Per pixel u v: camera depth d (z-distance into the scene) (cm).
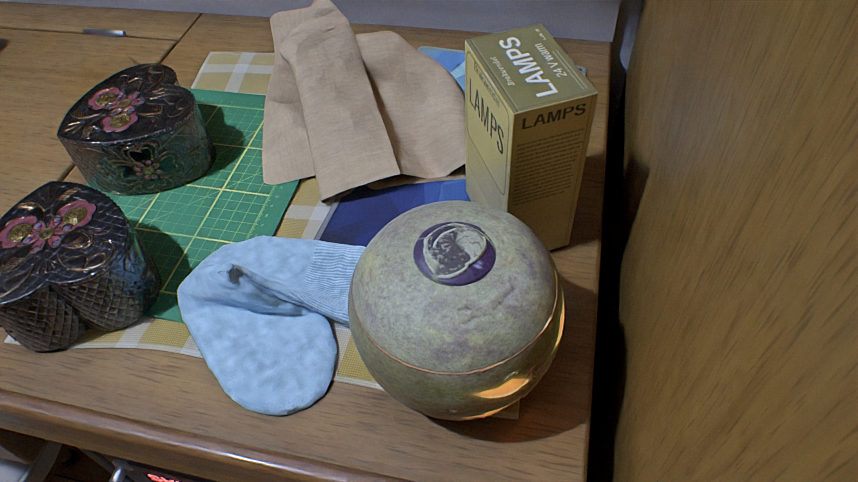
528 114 32.3
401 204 46.1
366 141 46.5
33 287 36.0
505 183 36.3
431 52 58.7
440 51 58.7
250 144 51.6
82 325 39.9
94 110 46.6
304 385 36.5
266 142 50.8
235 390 36.6
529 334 28.5
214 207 47.1
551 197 38.0
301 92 47.3
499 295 28.2
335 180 45.8
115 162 45.6
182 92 47.6
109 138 44.5
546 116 32.8
